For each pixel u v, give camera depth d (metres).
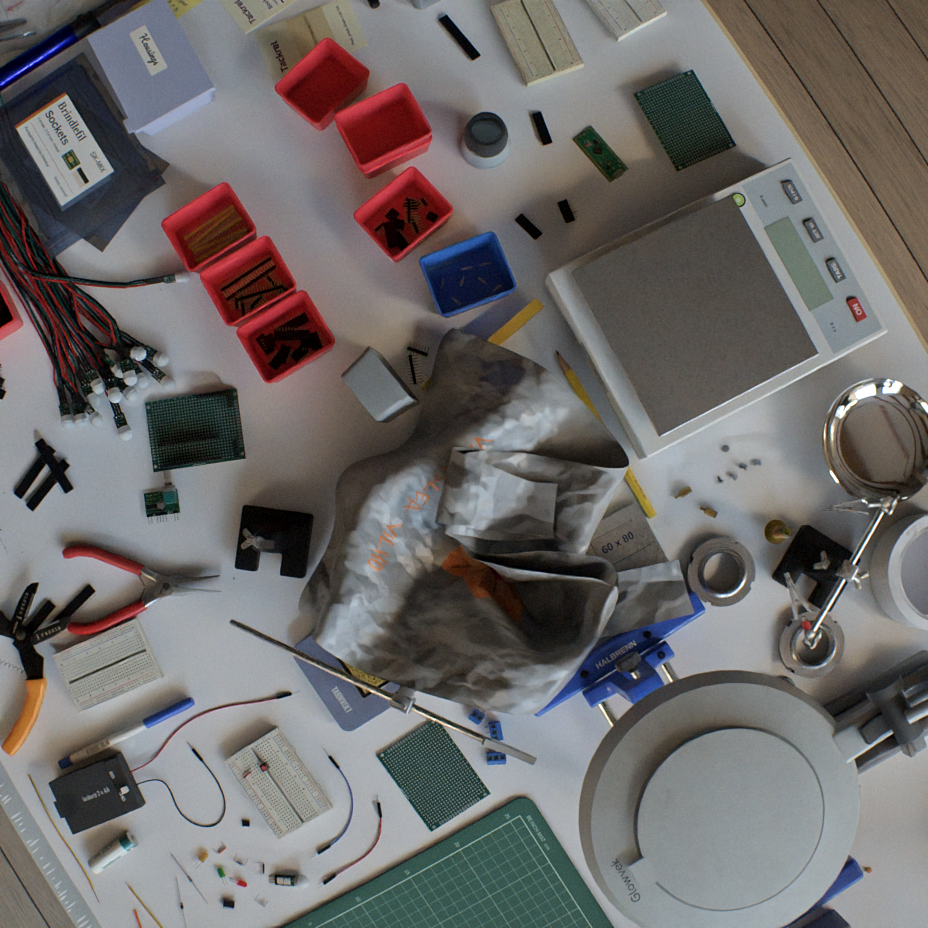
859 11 1.751
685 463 0.955
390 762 0.939
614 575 0.884
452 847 0.933
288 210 0.967
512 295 0.963
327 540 0.951
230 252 0.950
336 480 0.954
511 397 0.902
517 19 0.968
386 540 0.898
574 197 0.968
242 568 0.935
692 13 0.979
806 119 1.739
